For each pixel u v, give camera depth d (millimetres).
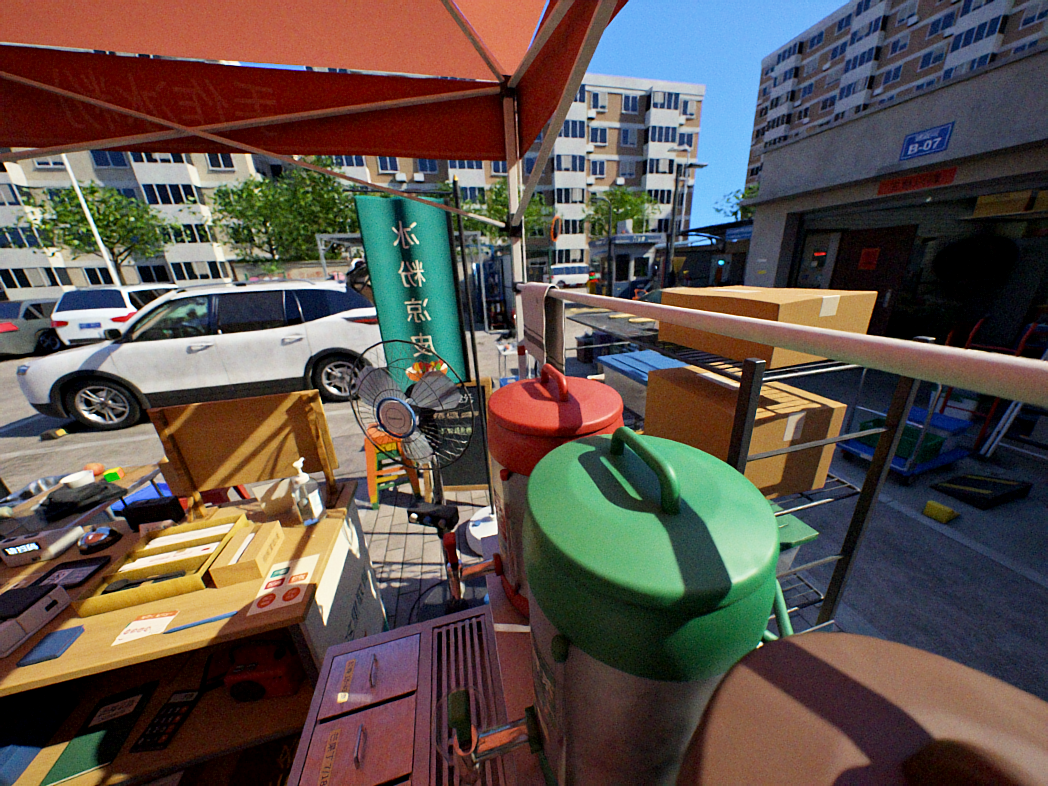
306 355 4246
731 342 636
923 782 114
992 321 5709
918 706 139
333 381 4450
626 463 317
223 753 857
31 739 834
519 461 449
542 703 330
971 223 5563
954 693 145
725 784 126
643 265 13731
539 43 782
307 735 577
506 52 991
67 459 3339
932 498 2289
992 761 100
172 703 928
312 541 980
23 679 657
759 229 4697
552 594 251
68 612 792
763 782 124
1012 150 2486
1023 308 5379
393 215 1444
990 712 137
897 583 1711
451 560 552
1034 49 2398
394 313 1553
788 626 267
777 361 572
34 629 743
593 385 534
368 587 1284
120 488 1843
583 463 322
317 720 597
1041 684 1282
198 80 934
